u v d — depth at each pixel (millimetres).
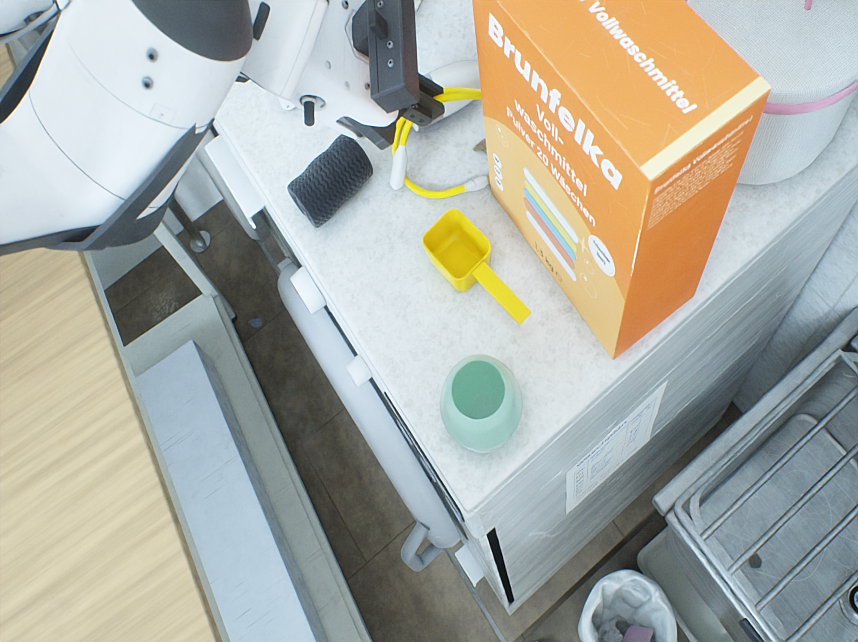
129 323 1935
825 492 1095
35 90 416
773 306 940
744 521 1097
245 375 1661
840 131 706
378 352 693
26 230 393
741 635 991
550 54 475
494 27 525
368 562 1619
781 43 594
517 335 678
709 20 620
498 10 505
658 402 866
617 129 447
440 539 1001
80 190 421
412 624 1558
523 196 654
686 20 469
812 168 696
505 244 715
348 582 1609
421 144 773
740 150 483
